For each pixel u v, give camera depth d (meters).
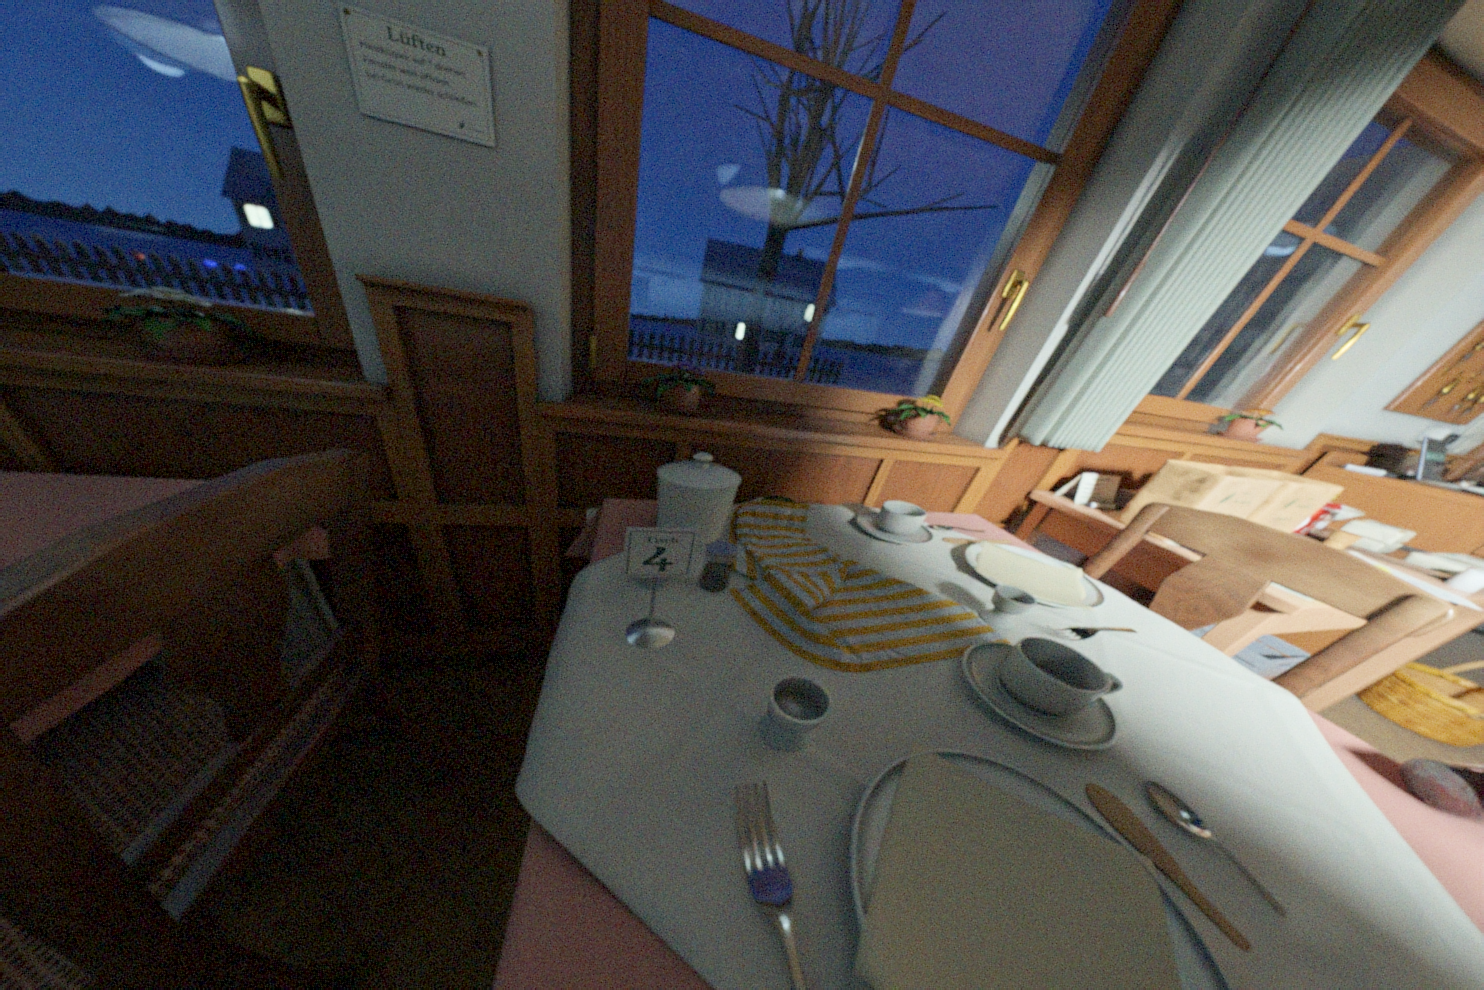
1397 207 1.113
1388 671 1.199
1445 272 1.149
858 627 0.497
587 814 0.266
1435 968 0.258
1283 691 0.500
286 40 0.486
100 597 0.236
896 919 0.233
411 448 0.765
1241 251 0.775
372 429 0.746
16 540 0.421
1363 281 1.213
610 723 0.327
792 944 0.219
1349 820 0.353
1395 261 1.164
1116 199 0.825
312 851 0.698
